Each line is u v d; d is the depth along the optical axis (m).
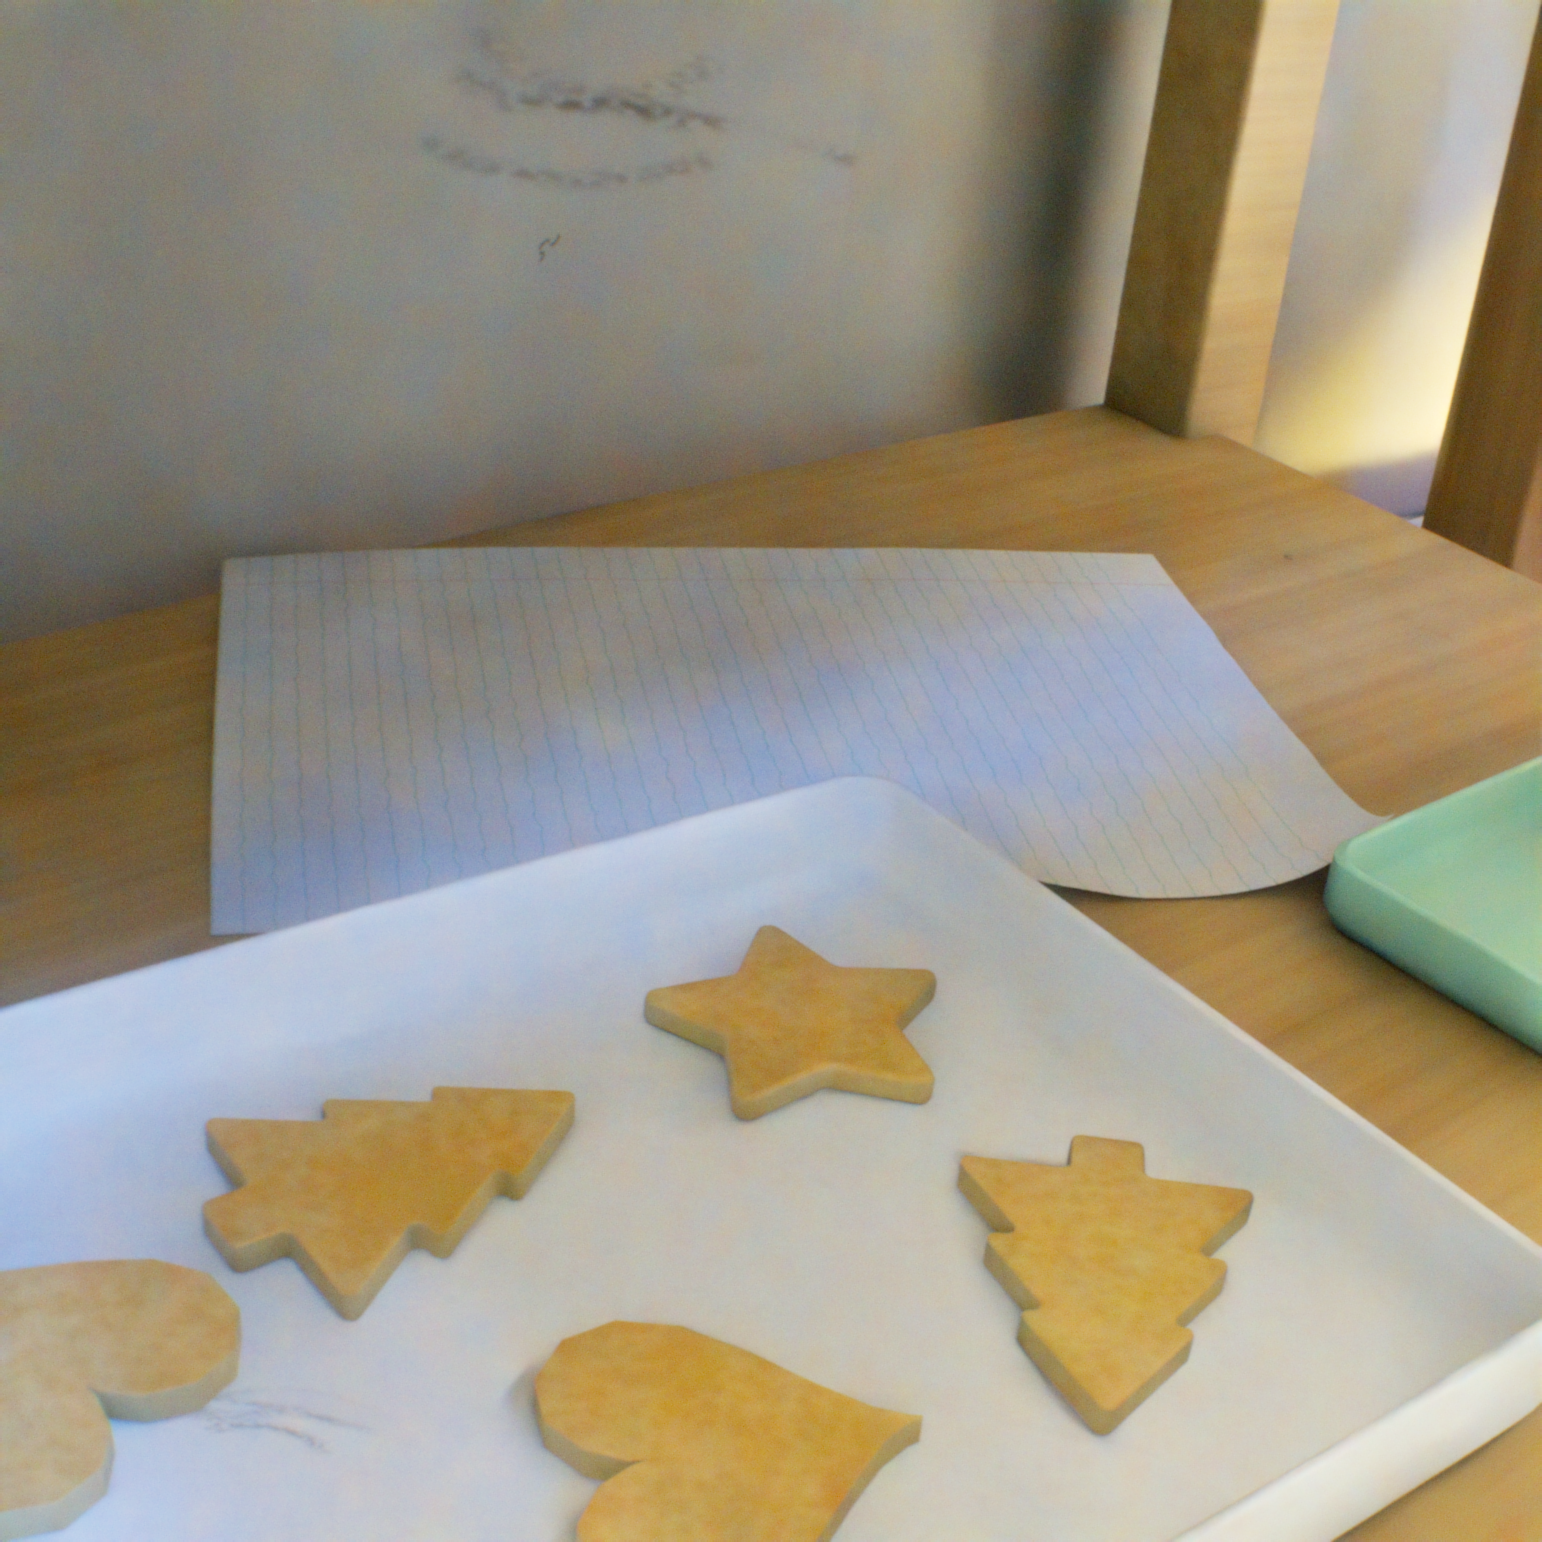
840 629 0.661
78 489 0.621
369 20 0.617
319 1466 0.356
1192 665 0.678
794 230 0.776
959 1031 0.493
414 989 0.466
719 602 0.666
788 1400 0.378
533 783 0.559
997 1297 0.421
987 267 0.854
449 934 0.467
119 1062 0.423
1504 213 0.899
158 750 0.546
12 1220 0.391
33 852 0.499
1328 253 1.006
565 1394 0.370
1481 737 0.669
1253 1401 0.407
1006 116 0.822
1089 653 0.672
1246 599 0.730
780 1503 0.357
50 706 0.557
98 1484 0.337
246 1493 0.347
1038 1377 0.404
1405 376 1.098
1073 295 0.897
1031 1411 0.396
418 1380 0.377
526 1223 0.416
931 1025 0.493
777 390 0.807
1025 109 0.828
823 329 0.809
